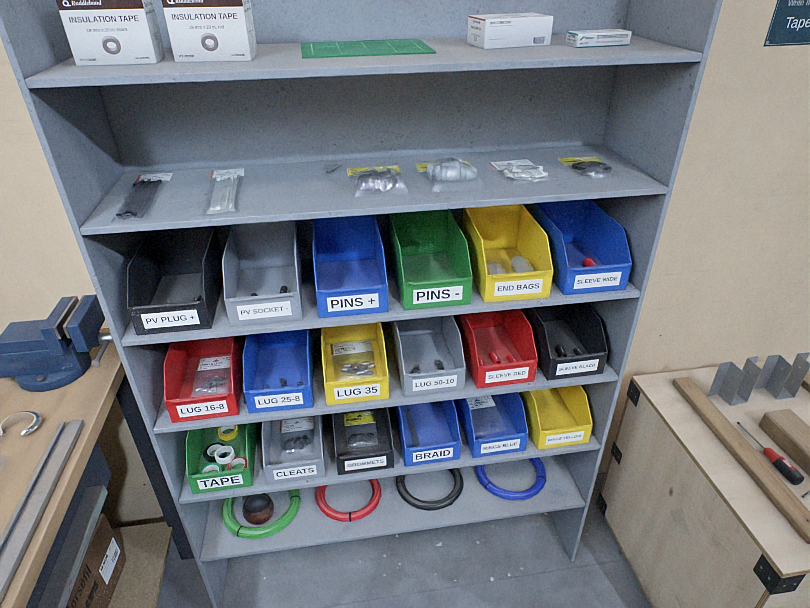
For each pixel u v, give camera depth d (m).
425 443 1.518
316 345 1.494
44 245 1.308
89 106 1.060
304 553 1.843
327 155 1.259
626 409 1.678
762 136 1.446
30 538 0.892
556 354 1.445
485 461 1.471
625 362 1.352
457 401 1.593
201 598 1.718
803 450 1.320
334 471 1.445
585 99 1.281
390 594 1.723
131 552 1.658
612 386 1.414
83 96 1.037
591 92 1.274
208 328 1.135
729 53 1.314
